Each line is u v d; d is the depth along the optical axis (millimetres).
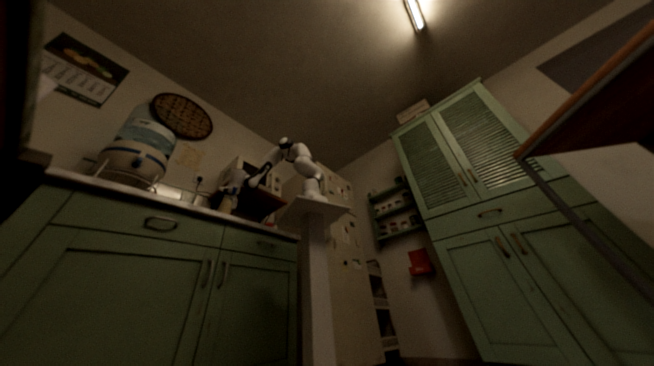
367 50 1916
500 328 1237
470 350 1607
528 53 2115
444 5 1729
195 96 2128
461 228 1508
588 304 1100
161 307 923
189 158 1792
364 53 1933
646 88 896
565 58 2009
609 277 1094
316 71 2021
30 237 777
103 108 1518
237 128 2367
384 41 1874
